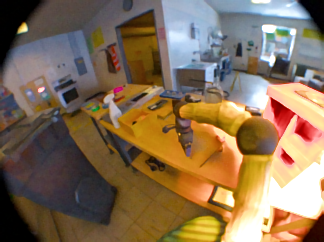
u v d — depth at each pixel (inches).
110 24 88.52
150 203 44.35
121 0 66.66
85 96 161.59
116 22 83.72
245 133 7.89
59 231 29.68
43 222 26.03
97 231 33.03
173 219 37.89
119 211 41.28
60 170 23.08
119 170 59.93
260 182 6.67
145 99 45.66
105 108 43.17
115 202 44.79
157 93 50.96
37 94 98.19
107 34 98.73
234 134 9.46
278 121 18.36
